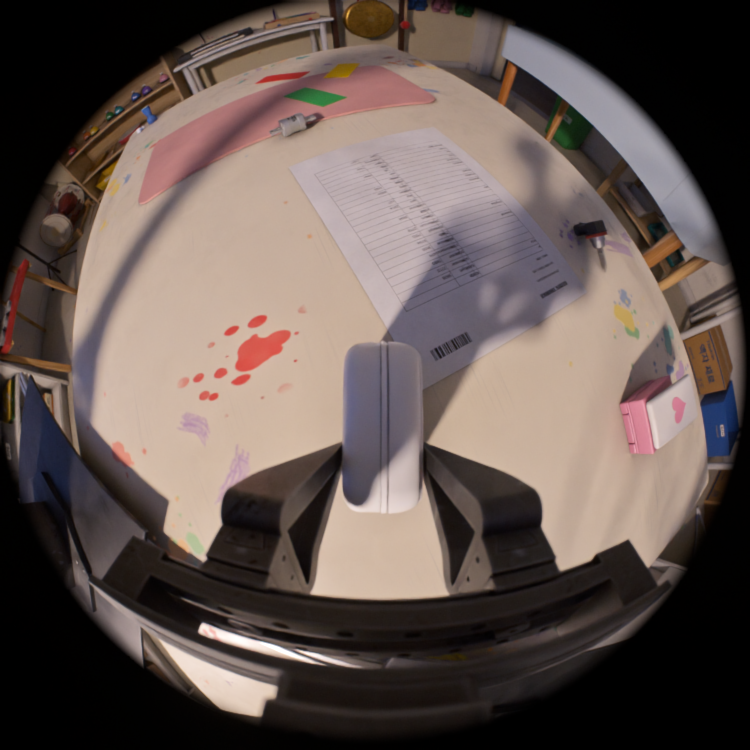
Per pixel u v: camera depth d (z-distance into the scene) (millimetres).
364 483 113
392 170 255
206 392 209
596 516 175
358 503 113
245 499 66
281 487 75
